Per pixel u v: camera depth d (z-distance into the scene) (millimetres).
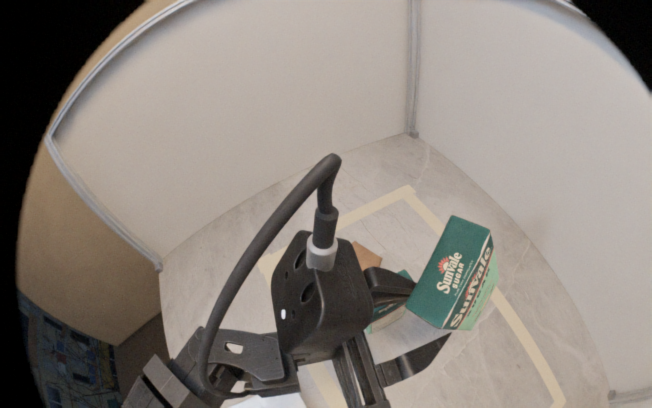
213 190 596
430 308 177
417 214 626
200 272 597
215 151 500
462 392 420
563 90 206
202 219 649
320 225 70
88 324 764
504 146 481
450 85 494
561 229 435
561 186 375
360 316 90
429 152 752
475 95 448
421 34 404
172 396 91
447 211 626
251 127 509
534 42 167
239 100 419
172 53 182
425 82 566
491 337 466
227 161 551
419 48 458
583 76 127
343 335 95
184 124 372
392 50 467
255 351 140
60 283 405
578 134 246
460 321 206
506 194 577
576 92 177
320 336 87
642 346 183
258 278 573
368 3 285
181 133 386
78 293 586
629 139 112
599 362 365
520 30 166
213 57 269
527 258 544
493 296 508
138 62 126
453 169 707
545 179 414
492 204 633
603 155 209
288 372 148
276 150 621
